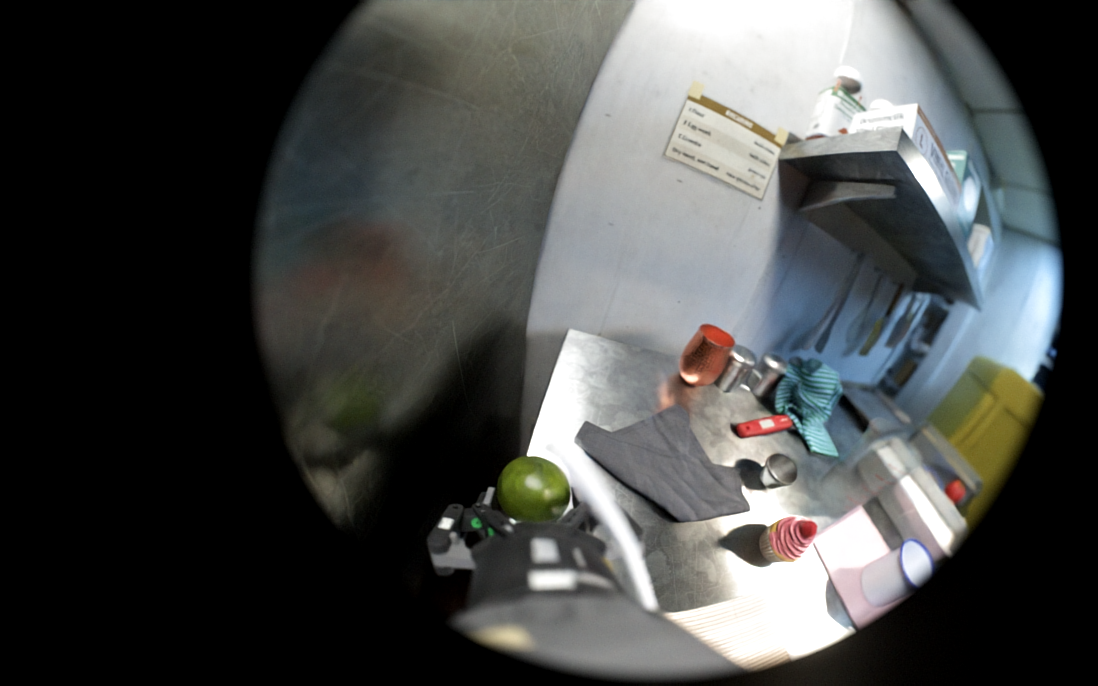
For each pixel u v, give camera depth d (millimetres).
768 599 104
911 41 279
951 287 435
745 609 95
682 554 160
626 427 313
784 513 223
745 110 383
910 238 379
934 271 441
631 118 375
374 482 58
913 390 1086
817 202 409
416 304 117
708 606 101
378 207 69
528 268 367
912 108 167
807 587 111
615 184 416
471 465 232
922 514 136
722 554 164
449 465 168
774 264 506
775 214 466
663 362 501
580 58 219
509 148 179
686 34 316
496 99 127
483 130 131
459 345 189
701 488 246
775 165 427
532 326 504
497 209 203
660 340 549
